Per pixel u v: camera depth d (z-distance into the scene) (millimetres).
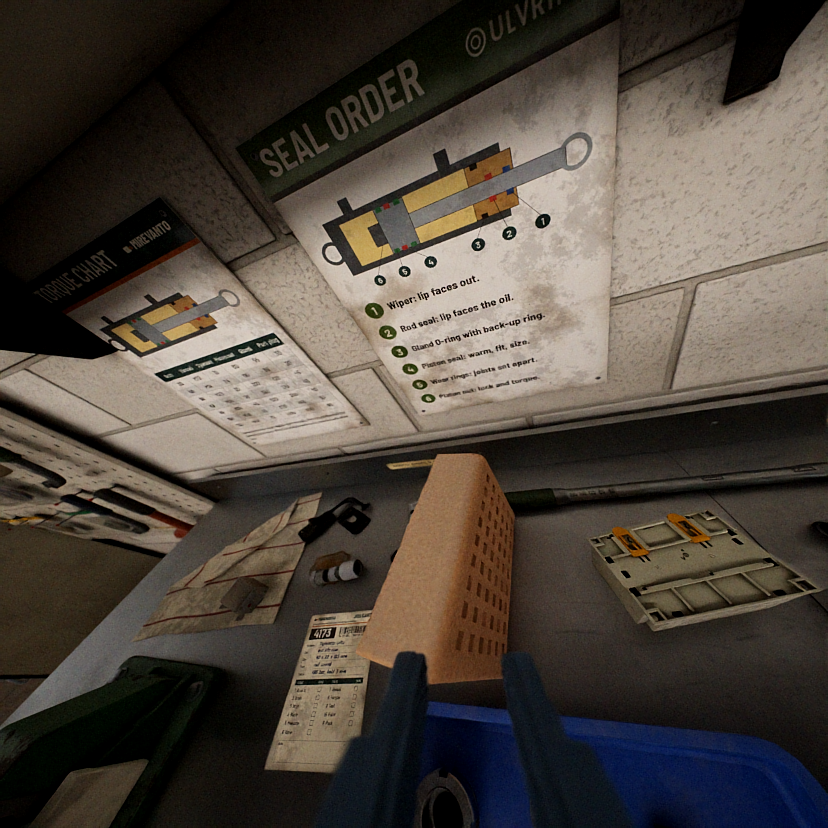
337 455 602
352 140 222
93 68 187
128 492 761
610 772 206
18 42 160
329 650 340
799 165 216
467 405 444
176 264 308
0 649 1026
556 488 411
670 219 248
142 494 764
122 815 262
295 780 255
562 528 380
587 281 288
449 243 272
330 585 417
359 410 481
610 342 346
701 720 215
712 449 412
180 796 270
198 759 290
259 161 236
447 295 311
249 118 220
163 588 522
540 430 431
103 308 359
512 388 409
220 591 472
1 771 232
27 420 536
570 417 453
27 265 328
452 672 167
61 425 596
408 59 189
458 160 226
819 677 215
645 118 204
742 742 185
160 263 308
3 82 176
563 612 300
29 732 255
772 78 183
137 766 282
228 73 203
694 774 195
